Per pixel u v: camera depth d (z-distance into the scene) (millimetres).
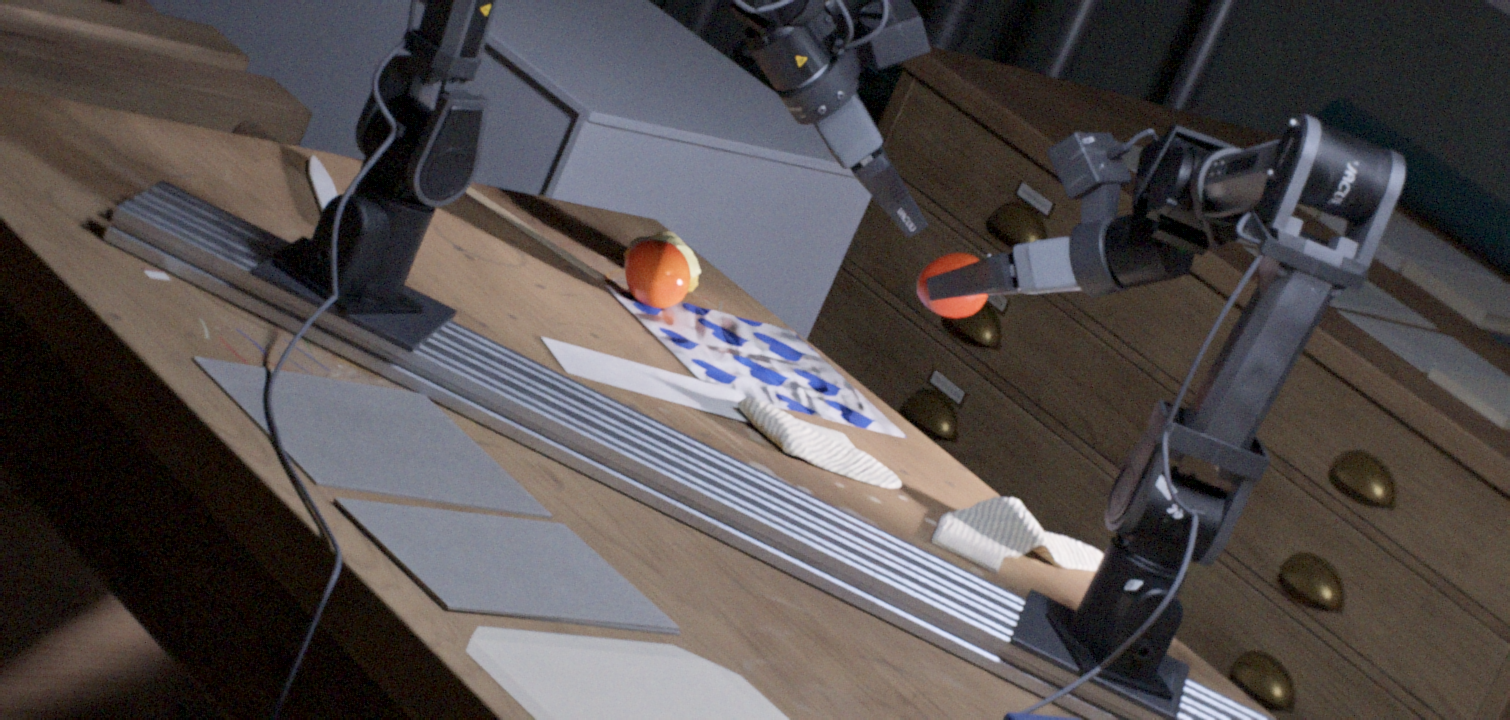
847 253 5237
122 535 3043
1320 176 3019
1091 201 3394
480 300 3450
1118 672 3105
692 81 4723
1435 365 4727
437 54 3115
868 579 3121
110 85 3988
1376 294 4949
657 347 3544
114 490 3058
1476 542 4474
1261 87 5927
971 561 3357
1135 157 5104
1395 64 5755
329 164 3635
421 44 3124
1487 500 4470
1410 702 4513
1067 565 3445
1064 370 4943
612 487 3142
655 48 4800
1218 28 5700
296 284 3150
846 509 3345
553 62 4518
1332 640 4601
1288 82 5892
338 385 3087
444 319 3228
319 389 3060
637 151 4461
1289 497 4669
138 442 3043
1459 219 5483
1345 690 4578
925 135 5162
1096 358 4908
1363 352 4632
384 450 2997
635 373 3437
